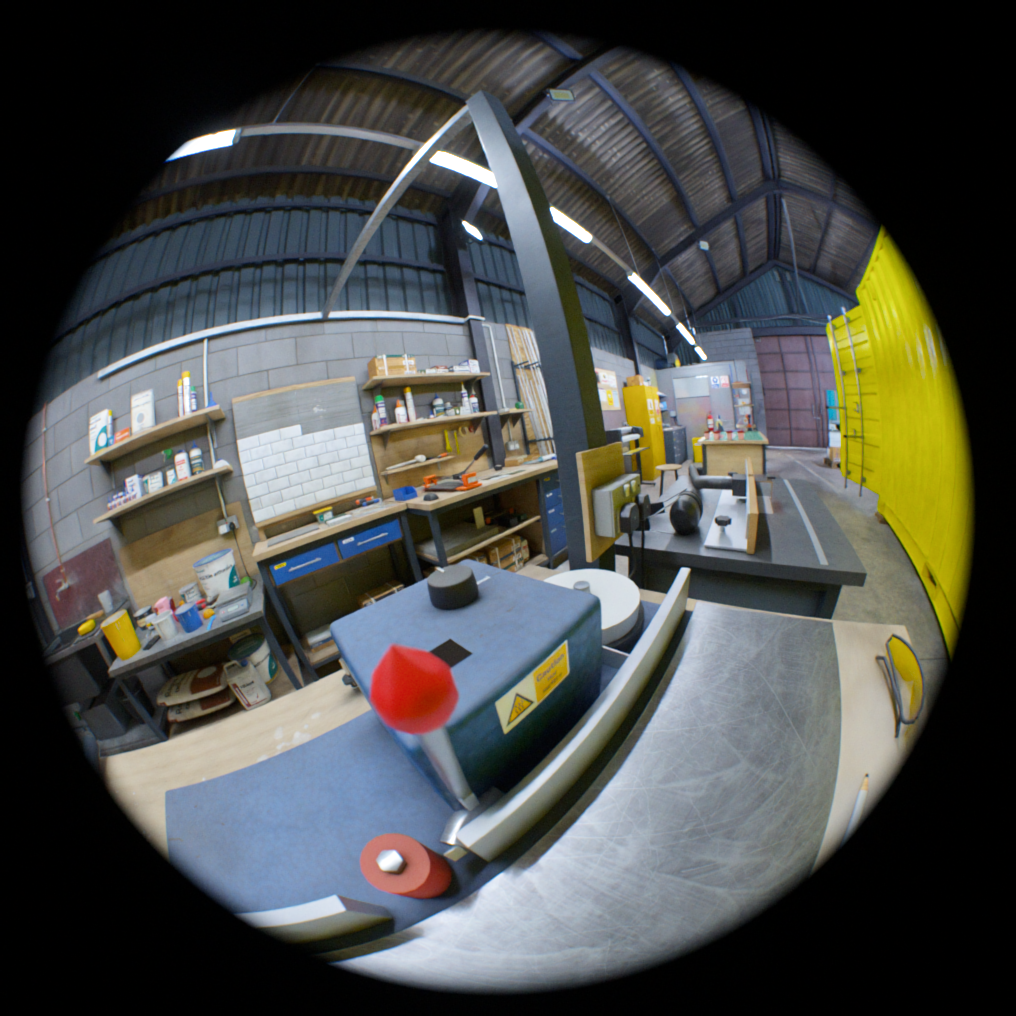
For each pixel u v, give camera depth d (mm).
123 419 700
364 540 1660
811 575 332
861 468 1652
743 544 488
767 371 6016
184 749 146
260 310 1430
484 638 172
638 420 4945
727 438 2399
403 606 225
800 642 170
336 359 1787
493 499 2749
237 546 1414
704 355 6642
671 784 116
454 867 89
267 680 1189
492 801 121
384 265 2075
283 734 240
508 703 132
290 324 1489
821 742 70
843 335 1408
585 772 154
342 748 190
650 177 2048
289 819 101
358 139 919
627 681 176
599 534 516
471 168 929
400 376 1906
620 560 2443
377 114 703
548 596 206
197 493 1205
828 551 342
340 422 1827
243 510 1448
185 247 694
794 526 488
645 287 2769
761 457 2154
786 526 504
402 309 2318
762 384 6330
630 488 531
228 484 1362
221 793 93
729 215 2400
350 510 1989
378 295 2101
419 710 53
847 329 1222
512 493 2603
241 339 1261
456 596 209
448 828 102
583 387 499
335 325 1727
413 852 78
